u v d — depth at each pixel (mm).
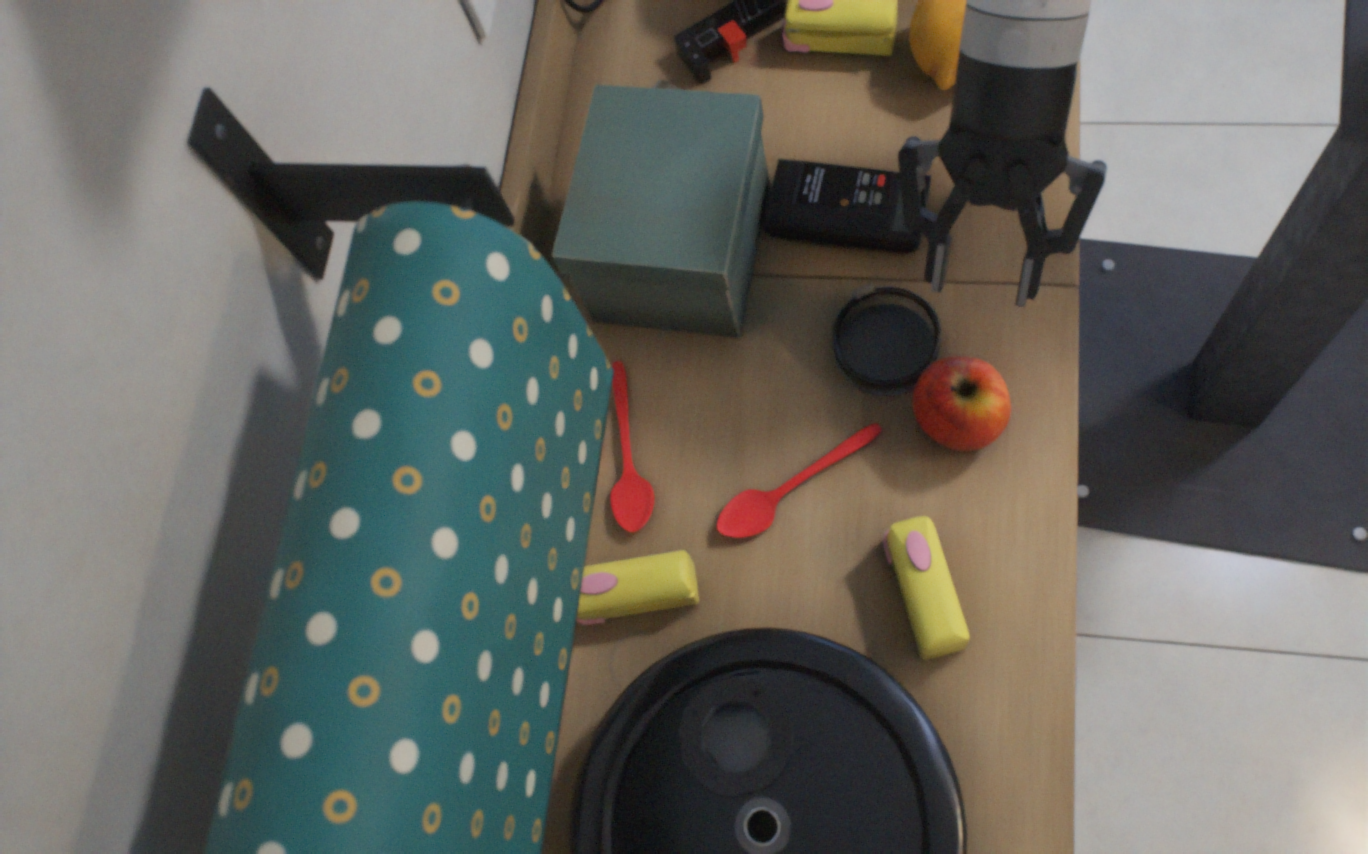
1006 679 836
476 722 521
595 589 856
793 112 1030
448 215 541
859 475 906
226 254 596
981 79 720
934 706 838
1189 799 1609
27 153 459
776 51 1055
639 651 885
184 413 569
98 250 502
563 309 609
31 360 468
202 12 564
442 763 493
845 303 958
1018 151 756
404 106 789
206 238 578
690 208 873
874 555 882
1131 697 1667
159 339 547
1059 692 828
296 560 497
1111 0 2071
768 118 1032
